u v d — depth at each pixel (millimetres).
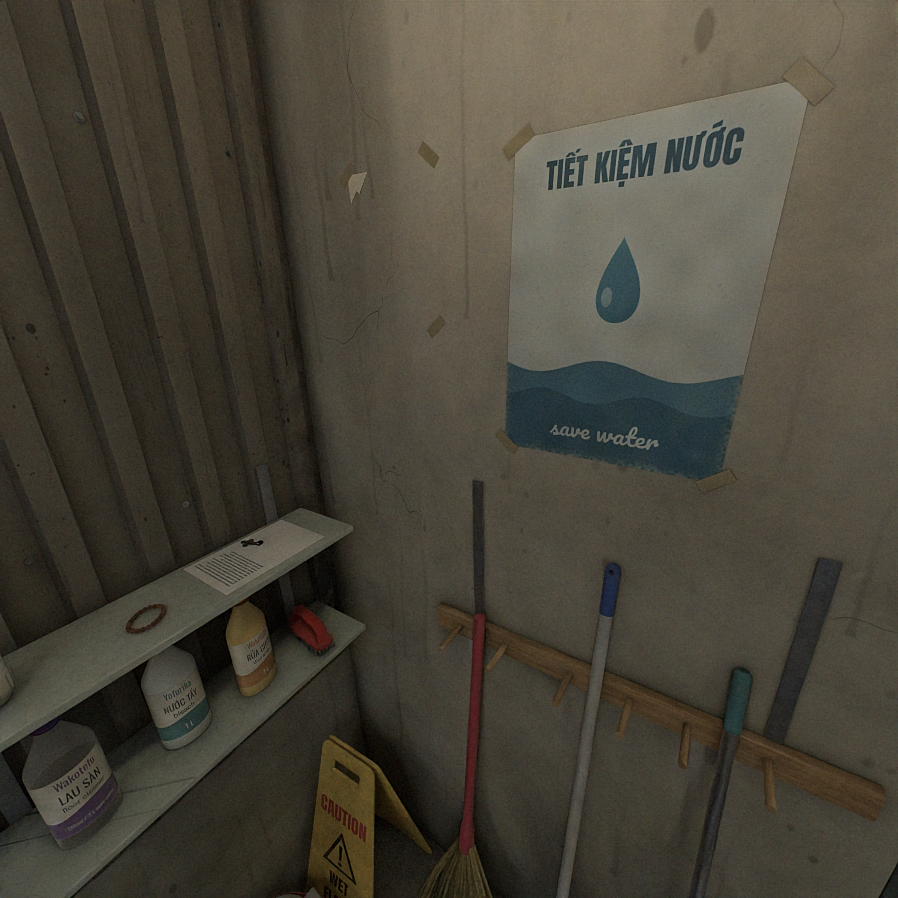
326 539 968
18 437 654
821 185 494
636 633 806
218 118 838
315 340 1044
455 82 681
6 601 689
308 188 911
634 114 569
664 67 538
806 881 770
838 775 667
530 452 812
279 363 1017
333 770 1225
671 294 607
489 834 1289
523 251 701
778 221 523
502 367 789
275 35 839
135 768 796
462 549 988
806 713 682
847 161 478
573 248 657
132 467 790
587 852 1071
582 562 823
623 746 905
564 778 1035
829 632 629
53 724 638
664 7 521
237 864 1148
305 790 1329
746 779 774
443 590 1067
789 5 466
